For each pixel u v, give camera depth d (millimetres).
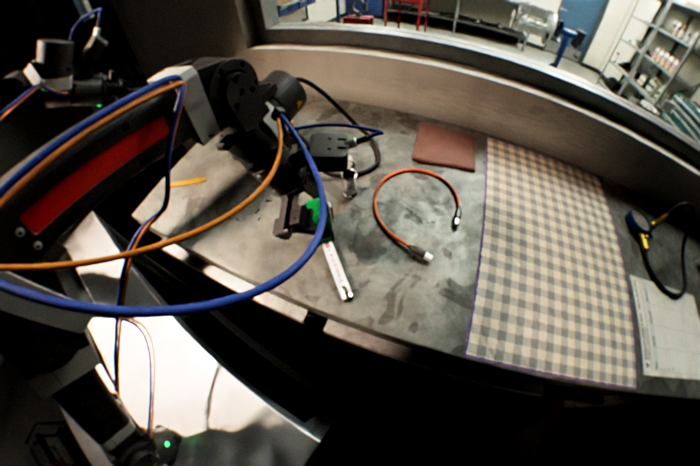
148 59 794
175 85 139
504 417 914
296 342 1154
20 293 50
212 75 171
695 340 271
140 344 367
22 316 73
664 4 1632
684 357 259
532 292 377
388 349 384
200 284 1313
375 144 577
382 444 888
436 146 575
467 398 984
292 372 955
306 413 965
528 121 552
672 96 1869
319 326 949
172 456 253
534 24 2054
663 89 1747
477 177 531
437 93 601
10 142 803
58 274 135
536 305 364
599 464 681
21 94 176
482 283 392
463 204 487
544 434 836
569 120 496
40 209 88
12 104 156
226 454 280
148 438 207
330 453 865
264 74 728
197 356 367
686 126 1412
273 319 1217
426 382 1040
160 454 231
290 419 328
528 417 897
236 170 550
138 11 600
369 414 966
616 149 478
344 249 433
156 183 1802
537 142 584
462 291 386
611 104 447
